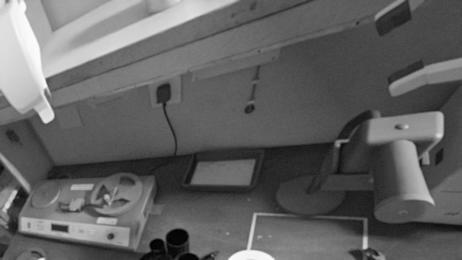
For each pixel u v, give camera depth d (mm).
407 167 246
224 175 684
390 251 451
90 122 842
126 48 409
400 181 241
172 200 739
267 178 629
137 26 418
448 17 378
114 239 721
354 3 276
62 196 898
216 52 366
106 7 545
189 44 371
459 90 400
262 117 609
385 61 444
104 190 791
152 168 842
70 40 558
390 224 469
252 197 624
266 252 549
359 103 510
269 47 339
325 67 483
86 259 793
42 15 617
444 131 406
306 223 538
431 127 255
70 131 918
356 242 480
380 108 504
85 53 476
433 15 381
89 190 840
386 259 448
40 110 314
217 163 714
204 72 550
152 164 851
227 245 598
